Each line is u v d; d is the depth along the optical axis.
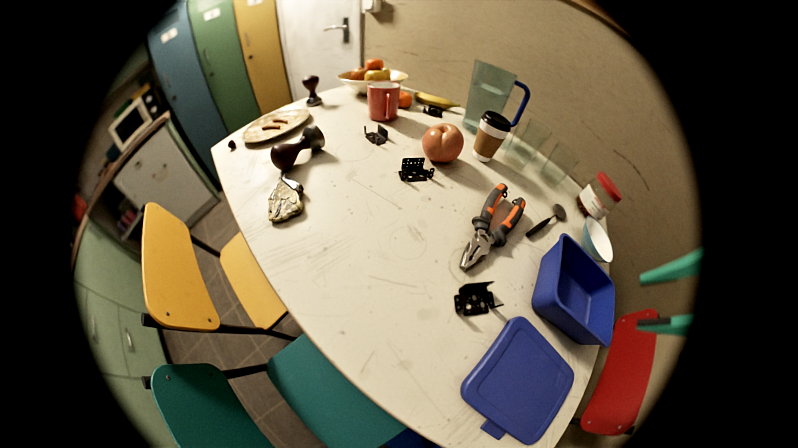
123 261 0.432
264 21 0.523
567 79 0.226
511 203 0.308
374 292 0.219
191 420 0.076
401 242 0.255
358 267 0.234
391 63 0.575
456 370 0.174
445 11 0.284
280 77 1.010
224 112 0.868
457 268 0.239
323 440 0.279
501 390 0.149
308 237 0.251
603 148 0.260
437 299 0.217
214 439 0.081
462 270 0.238
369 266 0.235
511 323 0.190
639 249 0.254
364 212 0.277
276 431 0.507
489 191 0.318
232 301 0.841
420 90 0.604
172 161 0.663
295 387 0.352
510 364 0.165
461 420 0.140
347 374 0.169
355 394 0.361
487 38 0.295
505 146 0.422
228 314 0.799
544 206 0.315
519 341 0.179
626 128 0.159
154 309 0.122
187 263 0.280
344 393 0.360
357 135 0.387
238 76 0.749
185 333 0.667
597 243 0.255
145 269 0.139
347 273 0.229
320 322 0.197
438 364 0.178
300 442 0.497
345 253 0.243
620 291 0.368
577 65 0.171
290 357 0.393
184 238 0.321
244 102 0.944
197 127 0.758
